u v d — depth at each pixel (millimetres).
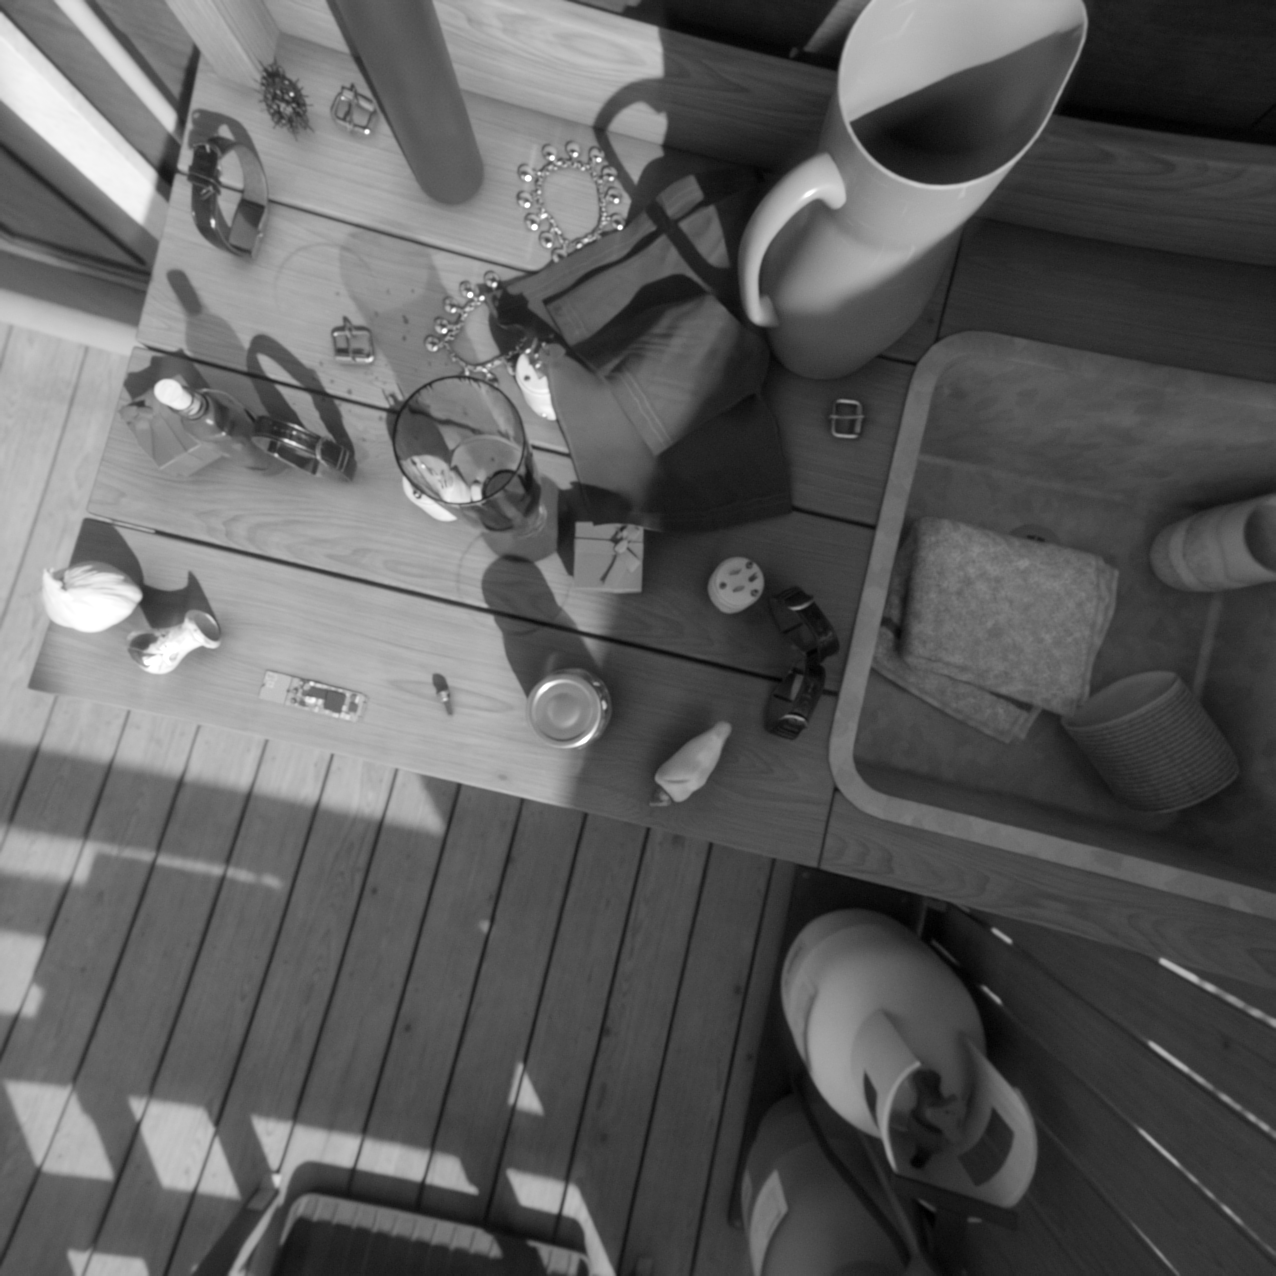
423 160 456
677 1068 1288
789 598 431
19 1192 1262
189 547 478
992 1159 996
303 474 482
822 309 400
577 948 1299
